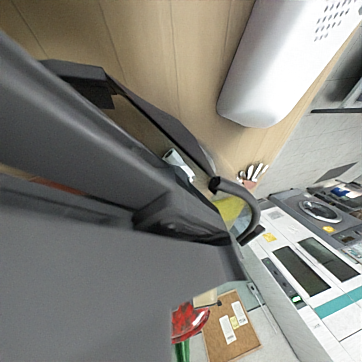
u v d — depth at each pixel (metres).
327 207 1.798
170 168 0.081
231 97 0.085
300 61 0.065
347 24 0.059
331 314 0.996
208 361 1.193
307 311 1.026
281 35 0.058
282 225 1.735
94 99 0.052
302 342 1.055
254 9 0.070
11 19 0.054
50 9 0.055
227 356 1.208
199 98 0.098
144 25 0.065
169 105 0.096
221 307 1.505
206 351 1.244
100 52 0.068
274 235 1.623
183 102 0.097
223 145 0.141
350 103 0.917
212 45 0.078
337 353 0.847
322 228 1.562
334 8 0.054
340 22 0.058
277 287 1.207
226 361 1.185
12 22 0.055
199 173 0.165
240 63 0.078
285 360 1.160
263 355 1.196
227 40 0.078
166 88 0.088
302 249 1.437
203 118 0.111
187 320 0.245
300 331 1.048
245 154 0.162
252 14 0.071
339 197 2.533
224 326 1.373
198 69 0.085
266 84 0.069
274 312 1.354
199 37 0.074
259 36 0.065
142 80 0.081
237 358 1.189
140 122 0.099
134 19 0.063
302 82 0.074
